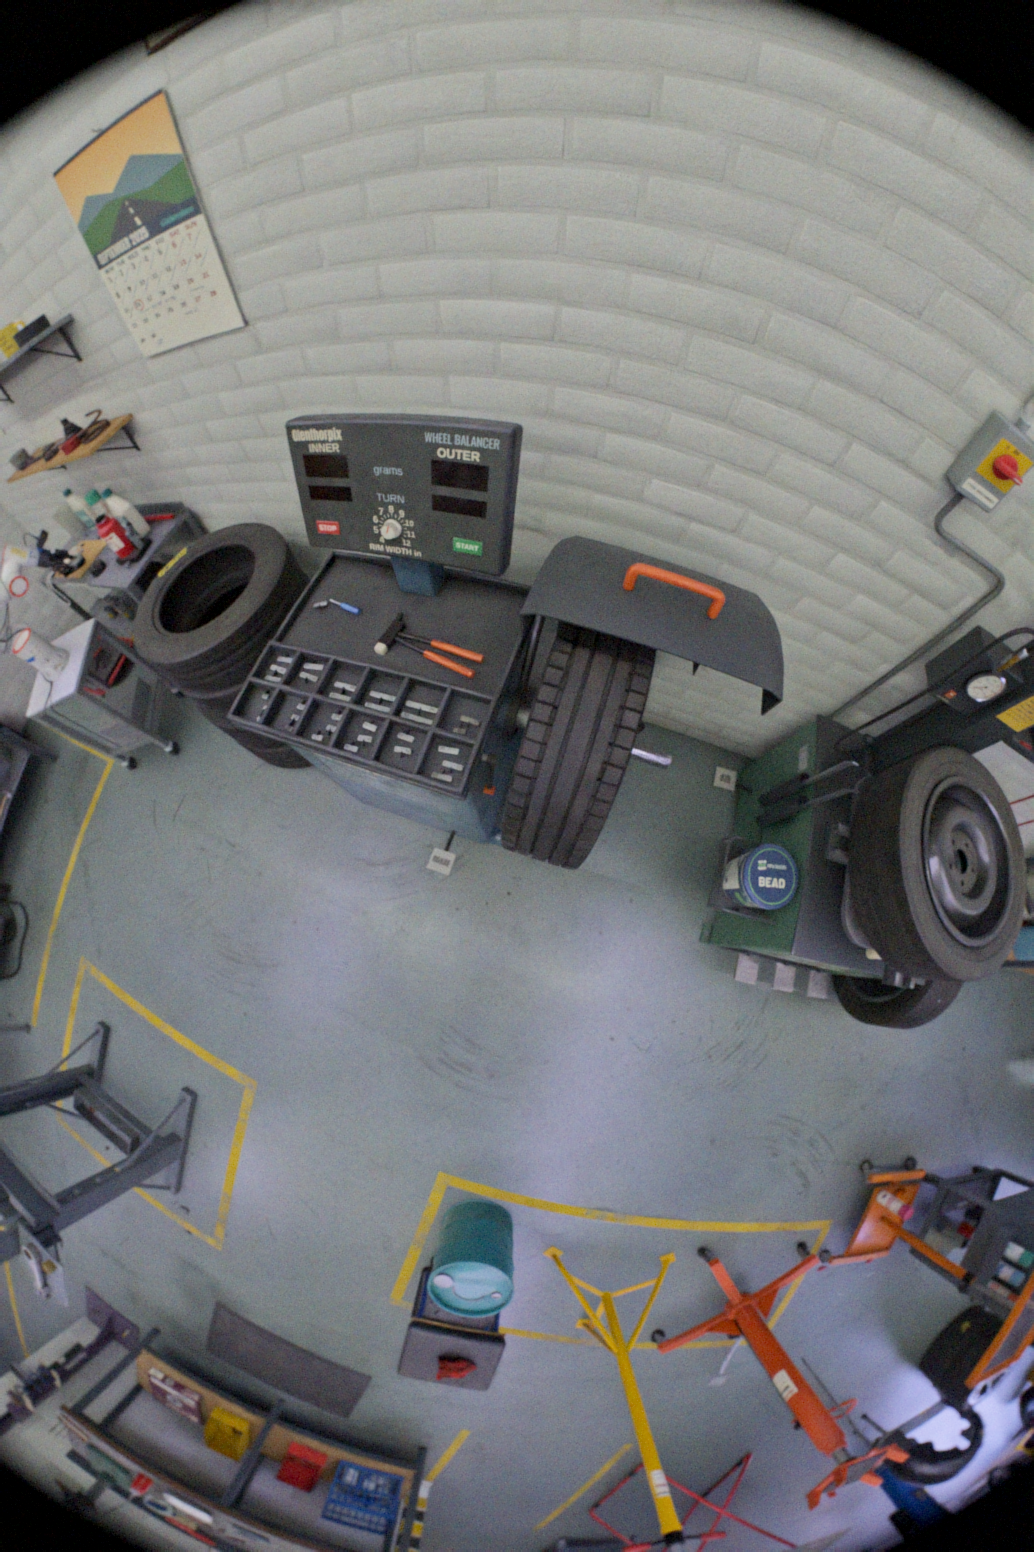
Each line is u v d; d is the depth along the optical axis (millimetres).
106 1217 1049
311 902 1604
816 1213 1162
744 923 1327
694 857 1660
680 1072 1417
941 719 849
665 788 1742
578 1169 1306
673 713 1682
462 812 1168
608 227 311
